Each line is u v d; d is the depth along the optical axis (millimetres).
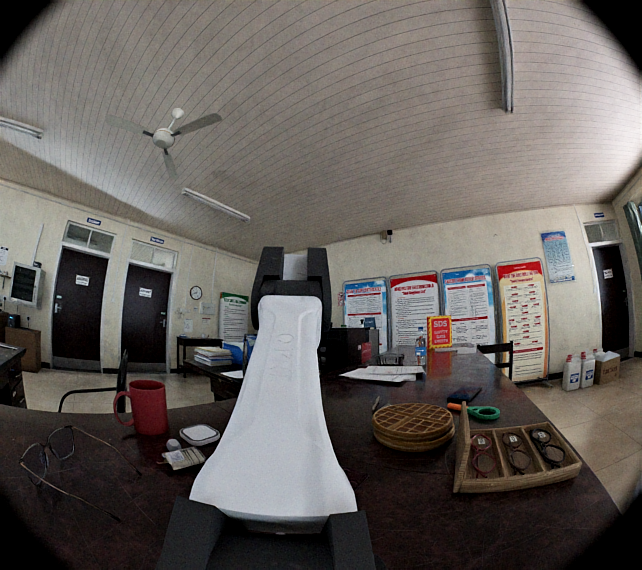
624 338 996
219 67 1029
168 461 201
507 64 631
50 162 1130
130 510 90
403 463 263
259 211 3356
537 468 117
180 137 1670
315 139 1913
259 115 1579
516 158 1612
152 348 3433
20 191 1044
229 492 51
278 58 1033
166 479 176
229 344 1853
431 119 1494
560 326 1955
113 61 585
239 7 573
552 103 727
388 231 3756
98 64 521
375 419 388
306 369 127
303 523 52
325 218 3616
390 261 3875
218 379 1280
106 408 1401
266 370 121
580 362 1306
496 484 132
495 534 63
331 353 1365
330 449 78
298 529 58
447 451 267
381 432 345
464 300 2900
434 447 284
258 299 237
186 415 411
